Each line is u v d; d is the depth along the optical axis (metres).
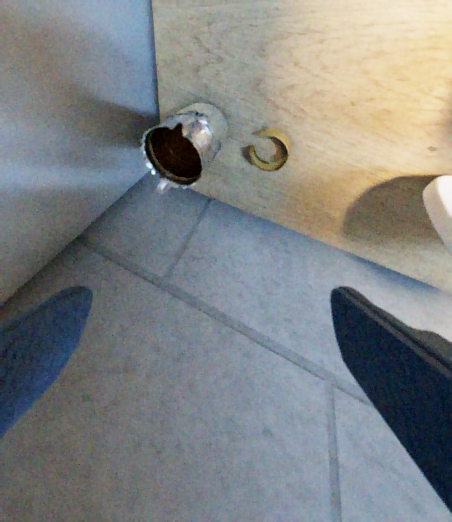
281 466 0.143
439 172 0.199
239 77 0.232
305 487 0.137
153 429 0.149
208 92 0.253
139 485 0.131
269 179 0.272
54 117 0.204
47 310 0.062
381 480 0.143
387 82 0.185
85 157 0.247
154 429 0.149
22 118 0.179
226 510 0.128
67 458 0.136
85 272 0.228
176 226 0.289
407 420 0.051
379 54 0.179
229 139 0.269
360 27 0.177
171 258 0.252
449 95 0.173
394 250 0.248
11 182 0.182
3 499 0.123
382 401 0.059
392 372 0.056
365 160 0.219
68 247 0.248
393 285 0.256
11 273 0.198
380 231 0.245
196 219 0.302
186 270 0.242
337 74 0.196
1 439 0.139
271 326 0.207
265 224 0.310
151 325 0.197
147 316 0.202
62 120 0.212
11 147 0.177
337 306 0.085
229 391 0.168
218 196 0.318
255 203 0.297
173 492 0.131
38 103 0.188
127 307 0.206
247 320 0.209
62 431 0.144
